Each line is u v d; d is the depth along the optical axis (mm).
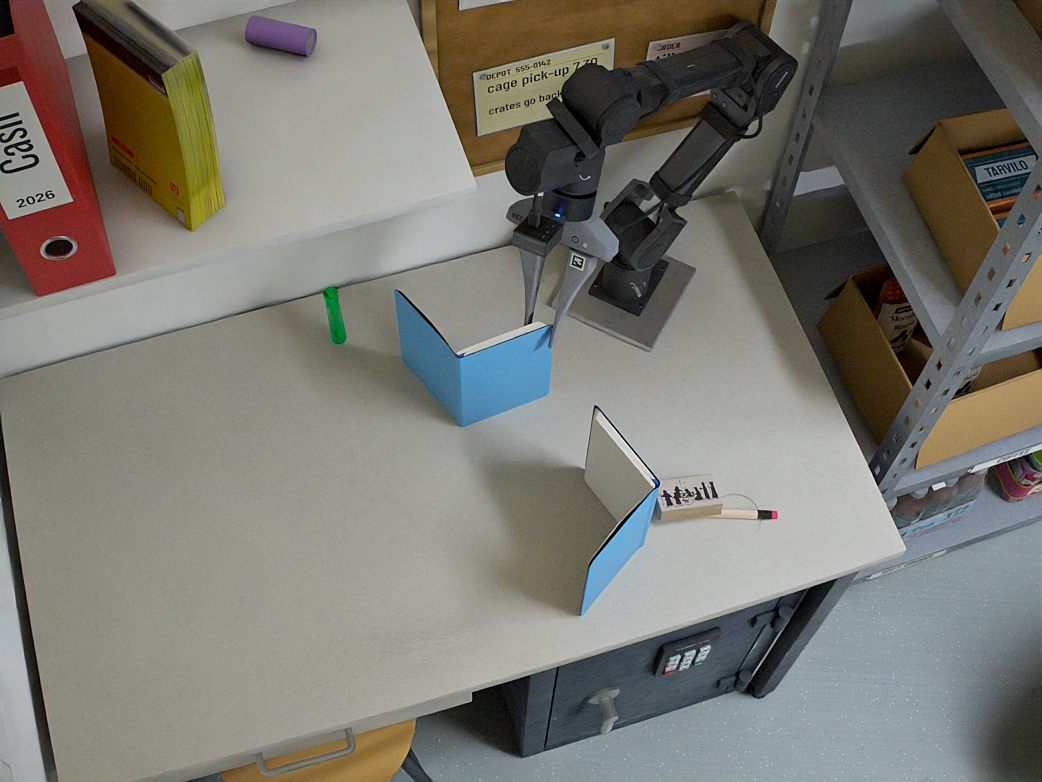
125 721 1516
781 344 1781
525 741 2119
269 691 1539
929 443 1812
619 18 1511
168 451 1691
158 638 1568
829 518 1656
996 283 1378
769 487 1677
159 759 1495
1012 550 2429
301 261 1756
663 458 1695
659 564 1625
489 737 2253
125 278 1181
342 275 1814
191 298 1749
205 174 1162
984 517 2310
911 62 1779
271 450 1694
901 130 1700
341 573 1614
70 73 1299
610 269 1743
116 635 1568
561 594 1604
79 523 1640
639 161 1796
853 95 1728
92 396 1729
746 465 1692
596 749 2244
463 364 1570
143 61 1036
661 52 1584
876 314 1873
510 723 2265
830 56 1621
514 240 1437
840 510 1662
